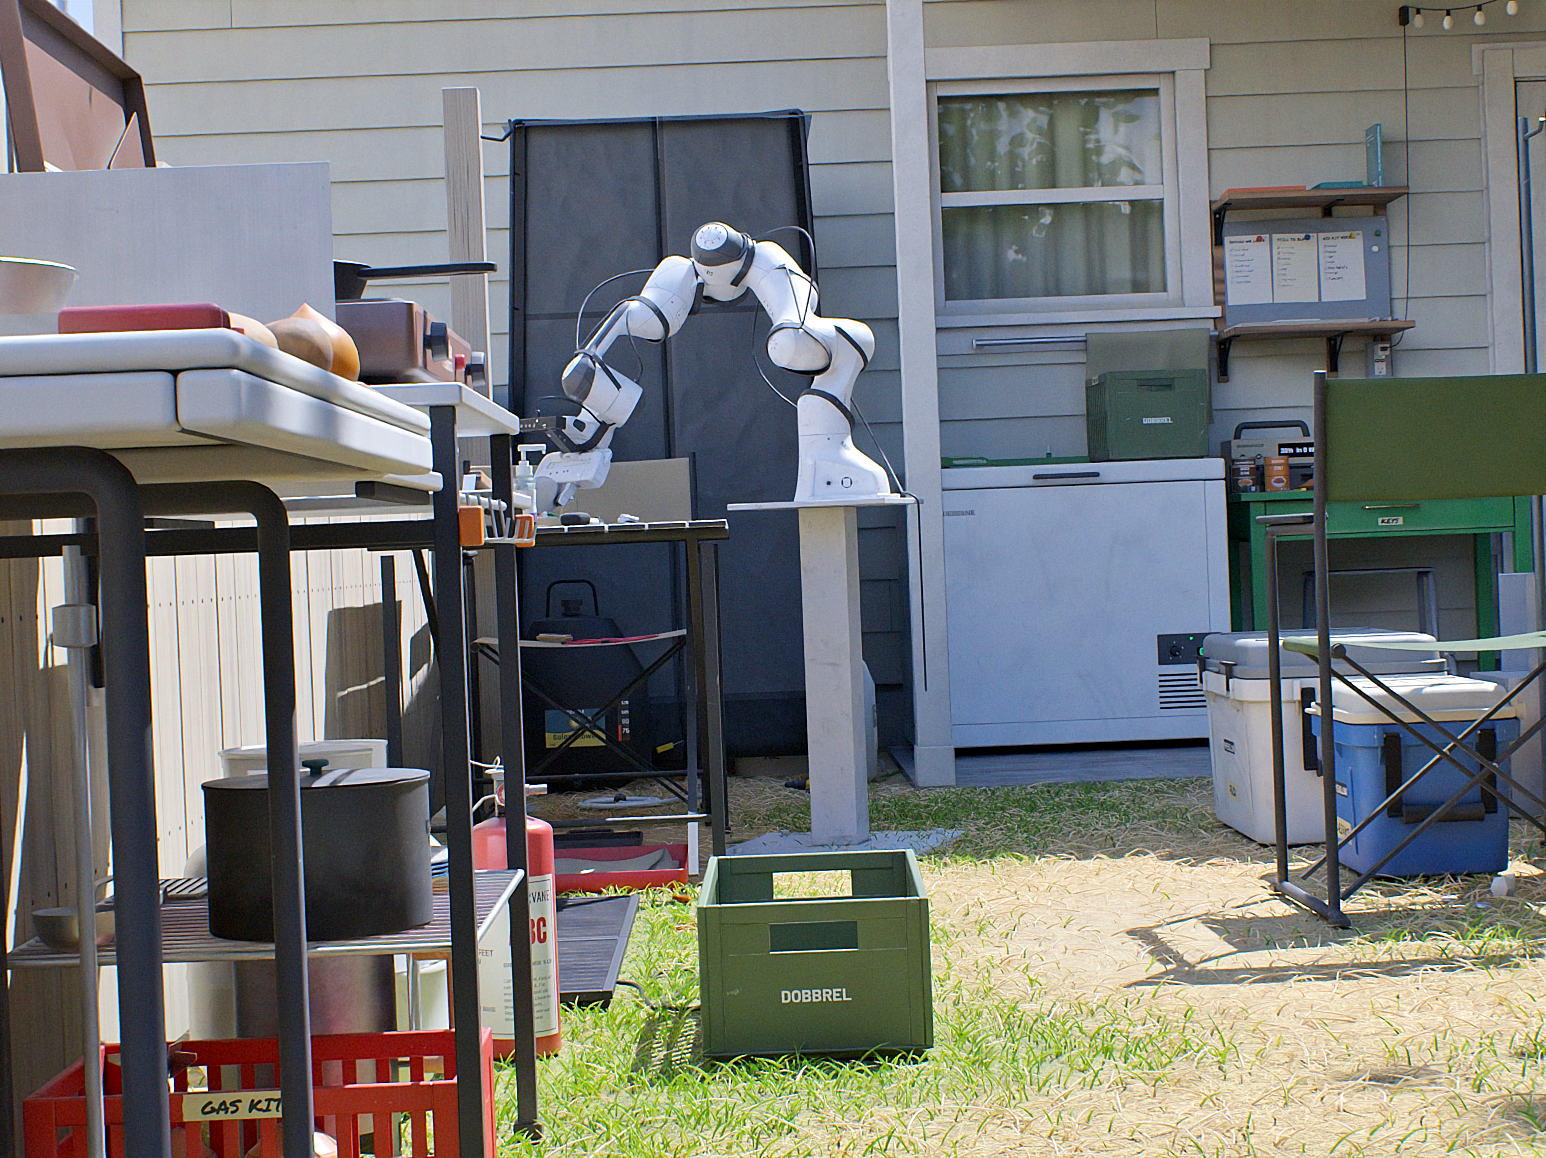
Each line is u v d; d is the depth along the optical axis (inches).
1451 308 357.74
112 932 102.93
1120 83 358.21
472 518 99.84
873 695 304.97
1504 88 356.48
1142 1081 133.18
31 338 50.30
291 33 355.26
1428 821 184.88
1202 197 356.56
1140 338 353.35
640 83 355.89
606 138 315.77
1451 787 203.16
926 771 293.76
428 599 219.51
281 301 99.91
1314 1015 149.38
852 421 239.01
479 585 286.01
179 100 355.02
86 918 77.46
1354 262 356.55
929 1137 122.36
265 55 355.04
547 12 355.36
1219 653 240.63
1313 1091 129.56
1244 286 356.35
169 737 149.17
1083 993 156.69
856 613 239.74
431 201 355.56
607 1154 120.49
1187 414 335.03
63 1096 106.40
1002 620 330.74
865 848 234.63
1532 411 180.70
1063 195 358.22
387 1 355.19
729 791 295.68
